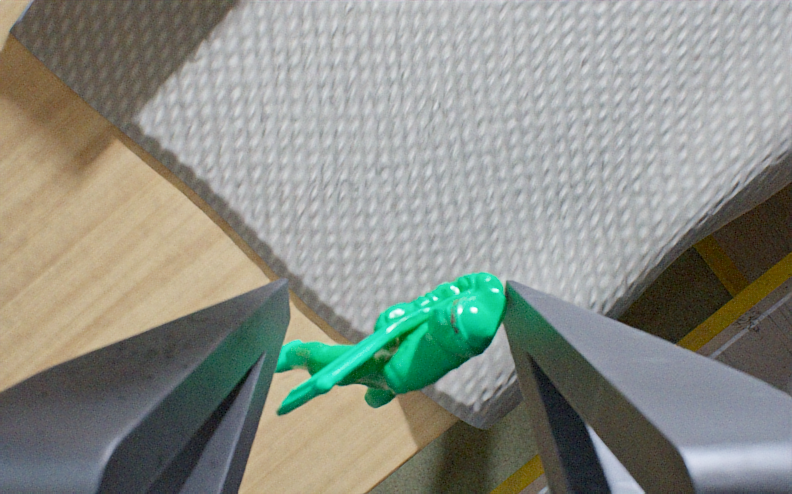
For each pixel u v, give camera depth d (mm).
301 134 305
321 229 309
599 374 94
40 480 70
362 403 321
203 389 98
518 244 313
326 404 320
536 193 311
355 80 303
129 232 308
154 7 297
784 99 303
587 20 303
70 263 309
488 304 139
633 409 83
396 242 311
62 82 300
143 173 306
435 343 132
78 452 72
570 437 116
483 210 311
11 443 73
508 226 312
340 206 309
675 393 86
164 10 297
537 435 125
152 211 308
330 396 320
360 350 126
